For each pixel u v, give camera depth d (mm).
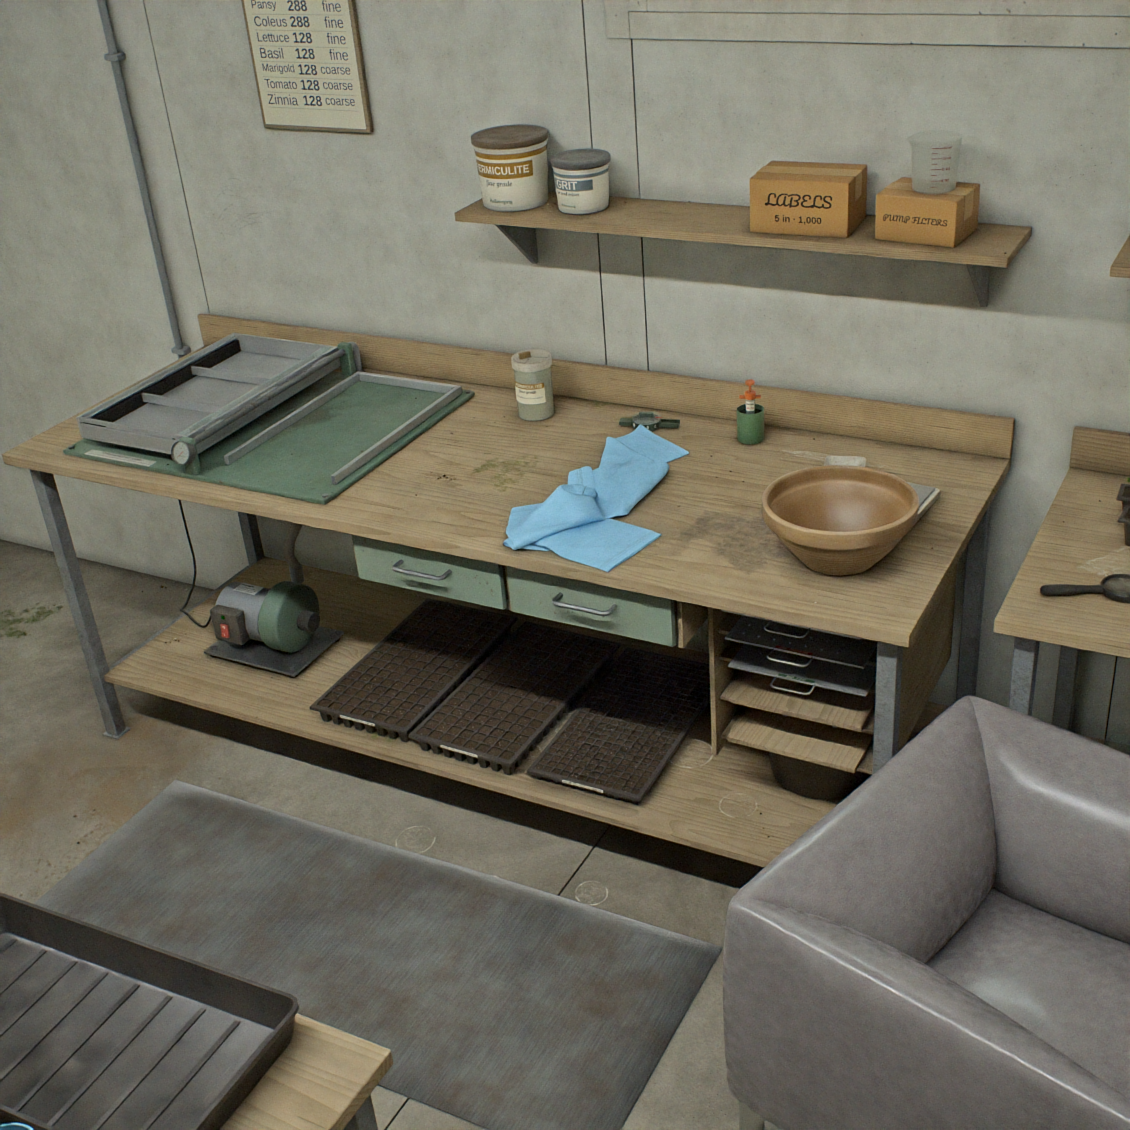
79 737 3867
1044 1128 1845
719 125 2997
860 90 2827
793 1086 2193
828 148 2913
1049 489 3046
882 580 2635
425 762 3336
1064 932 2354
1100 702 3235
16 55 3817
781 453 3126
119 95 3677
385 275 3596
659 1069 2767
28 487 4705
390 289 3610
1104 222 2732
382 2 3228
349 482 3127
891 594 2591
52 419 4479
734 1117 2659
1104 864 2294
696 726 3383
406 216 3480
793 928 2075
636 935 3074
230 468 3231
